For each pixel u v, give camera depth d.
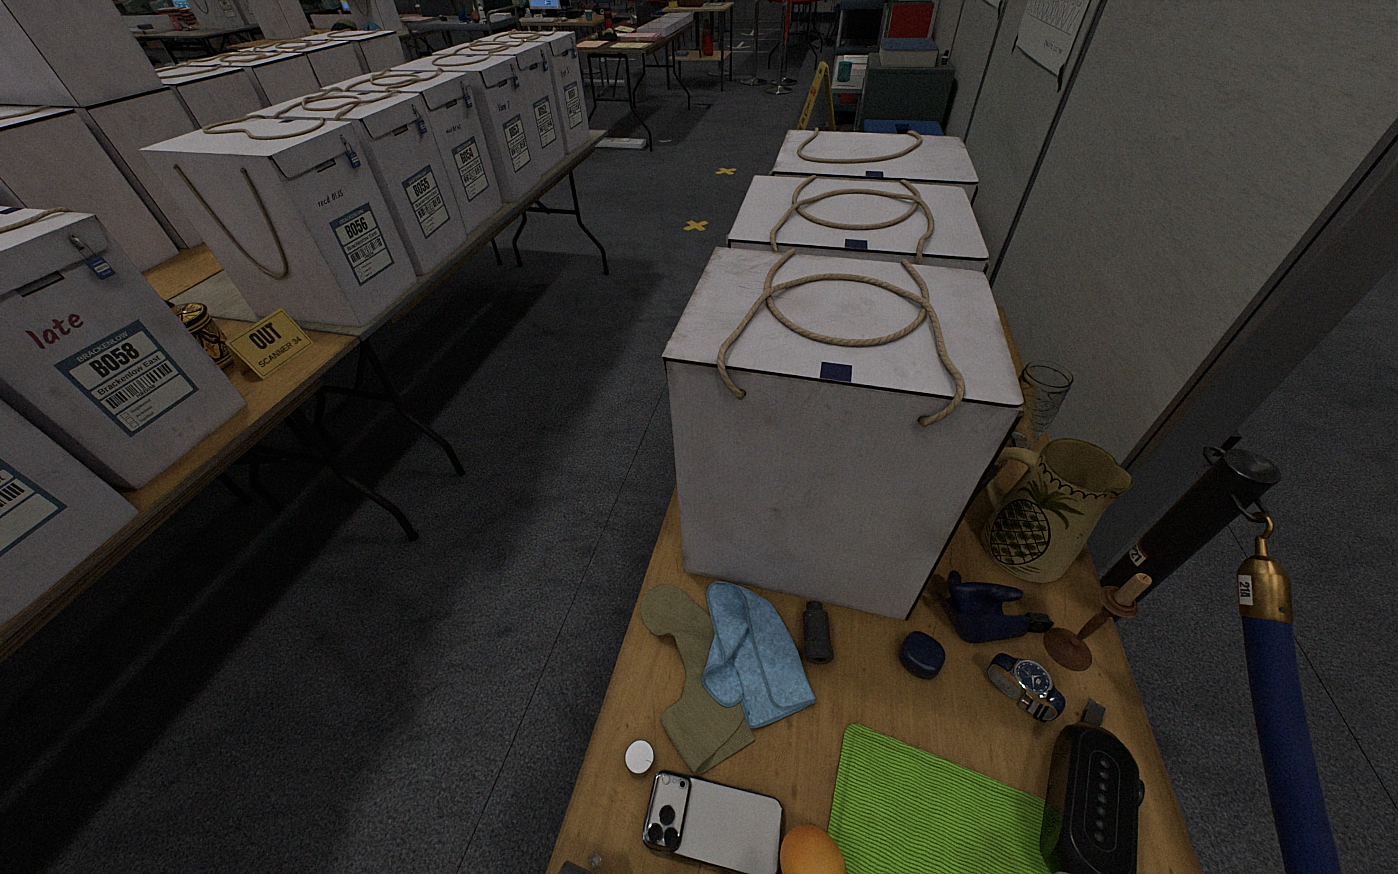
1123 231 1.012
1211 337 0.755
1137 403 0.898
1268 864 1.088
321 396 1.806
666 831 0.573
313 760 1.276
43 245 0.810
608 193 3.939
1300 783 0.482
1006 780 0.612
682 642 0.713
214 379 1.077
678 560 0.836
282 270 1.280
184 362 1.020
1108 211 1.075
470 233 1.768
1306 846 0.465
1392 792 1.169
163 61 9.008
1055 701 0.623
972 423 0.490
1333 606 1.481
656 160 4.461
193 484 1.031
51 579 0.833
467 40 9.755
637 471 1.922
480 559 1.672
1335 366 2.240
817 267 0.660
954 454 0.521
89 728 1.343
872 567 0.684
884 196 0.821
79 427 0.883
